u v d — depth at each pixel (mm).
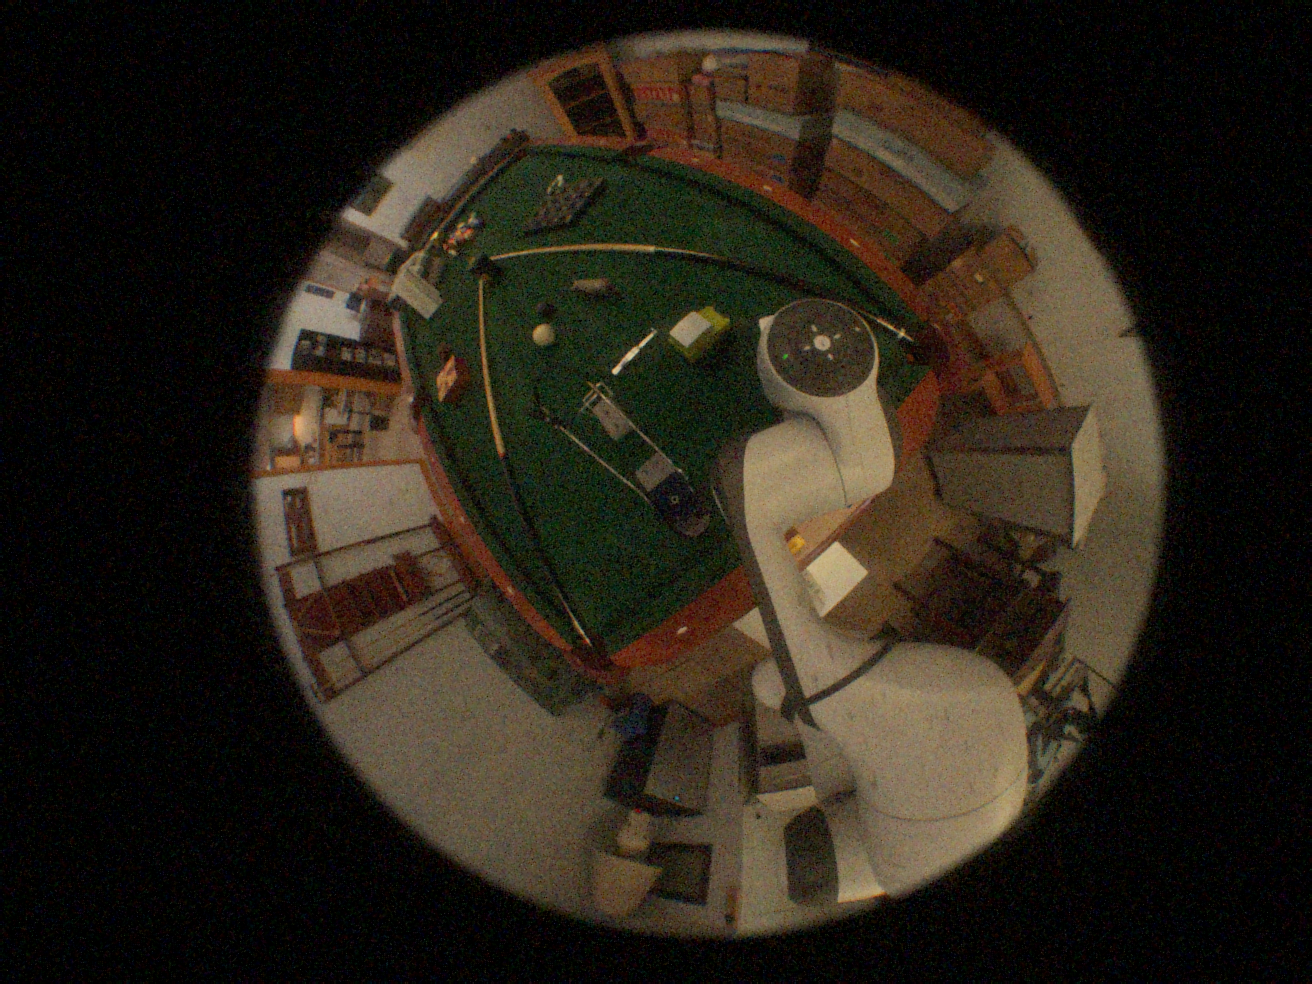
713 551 486
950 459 873
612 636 494
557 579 530
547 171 378
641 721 1218
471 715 666
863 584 1224
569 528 513
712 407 454
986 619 558
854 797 87
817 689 96
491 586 1106
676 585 460
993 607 565
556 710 1033
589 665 530
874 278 343
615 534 502
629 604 522
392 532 912
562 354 468
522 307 462
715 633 485
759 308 419
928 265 814
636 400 465
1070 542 271
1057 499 326
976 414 1015
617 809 709
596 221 413
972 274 494
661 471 469
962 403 1024
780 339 126
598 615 537
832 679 94
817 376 123
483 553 515
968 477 786
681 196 385
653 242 414
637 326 446
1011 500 553
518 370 483
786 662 116
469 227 402
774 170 702
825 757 166
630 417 470
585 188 367
